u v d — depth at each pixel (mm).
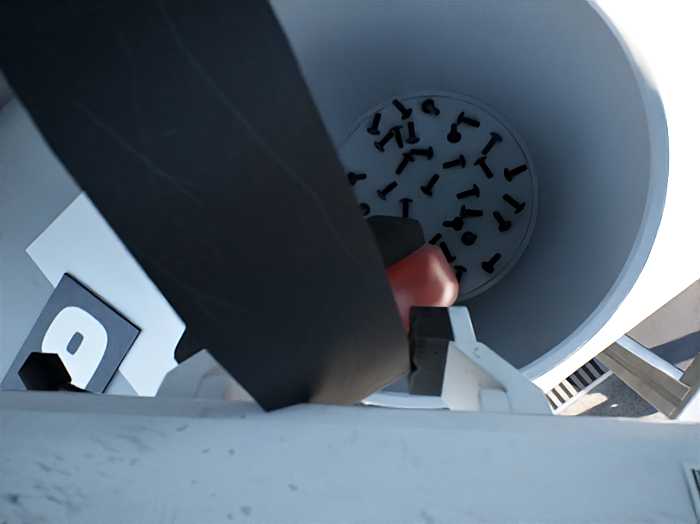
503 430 91
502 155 530
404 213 543
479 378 119
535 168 520
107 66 57
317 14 357
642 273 519
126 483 80
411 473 83
